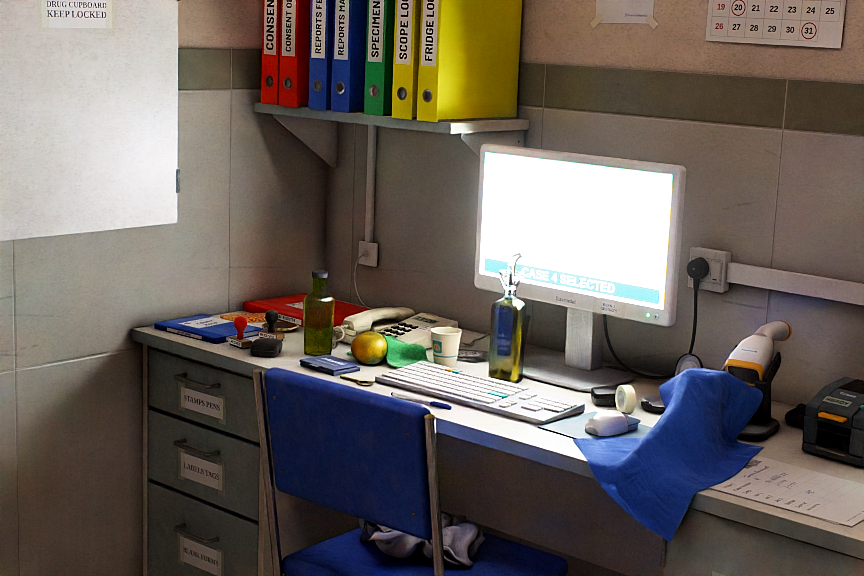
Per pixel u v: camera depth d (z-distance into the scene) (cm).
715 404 245.7
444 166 340.5
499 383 283.6
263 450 263.4
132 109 286.9
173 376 325.3
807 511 221.2
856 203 270.7
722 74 287.3
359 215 362.1
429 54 302.2
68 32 273.0
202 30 331.7
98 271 319.7
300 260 366.2
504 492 331.4
